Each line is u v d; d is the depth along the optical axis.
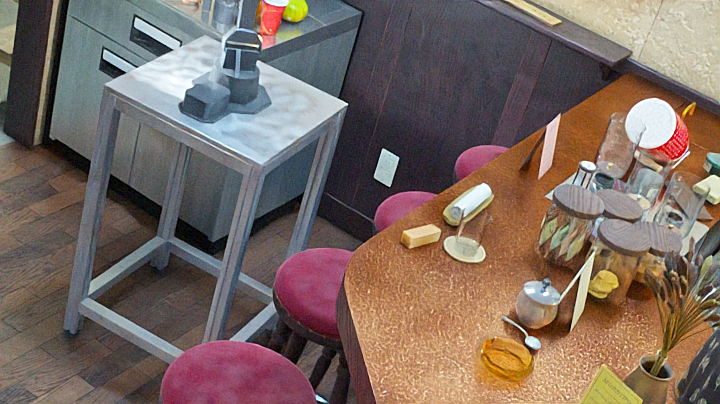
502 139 3.933
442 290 2.395
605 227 2.470
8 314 3.568
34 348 3.478
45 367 3.425
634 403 2.049
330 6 4.012
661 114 2.959
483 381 2.189
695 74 3.530
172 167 3.713
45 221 3.990
